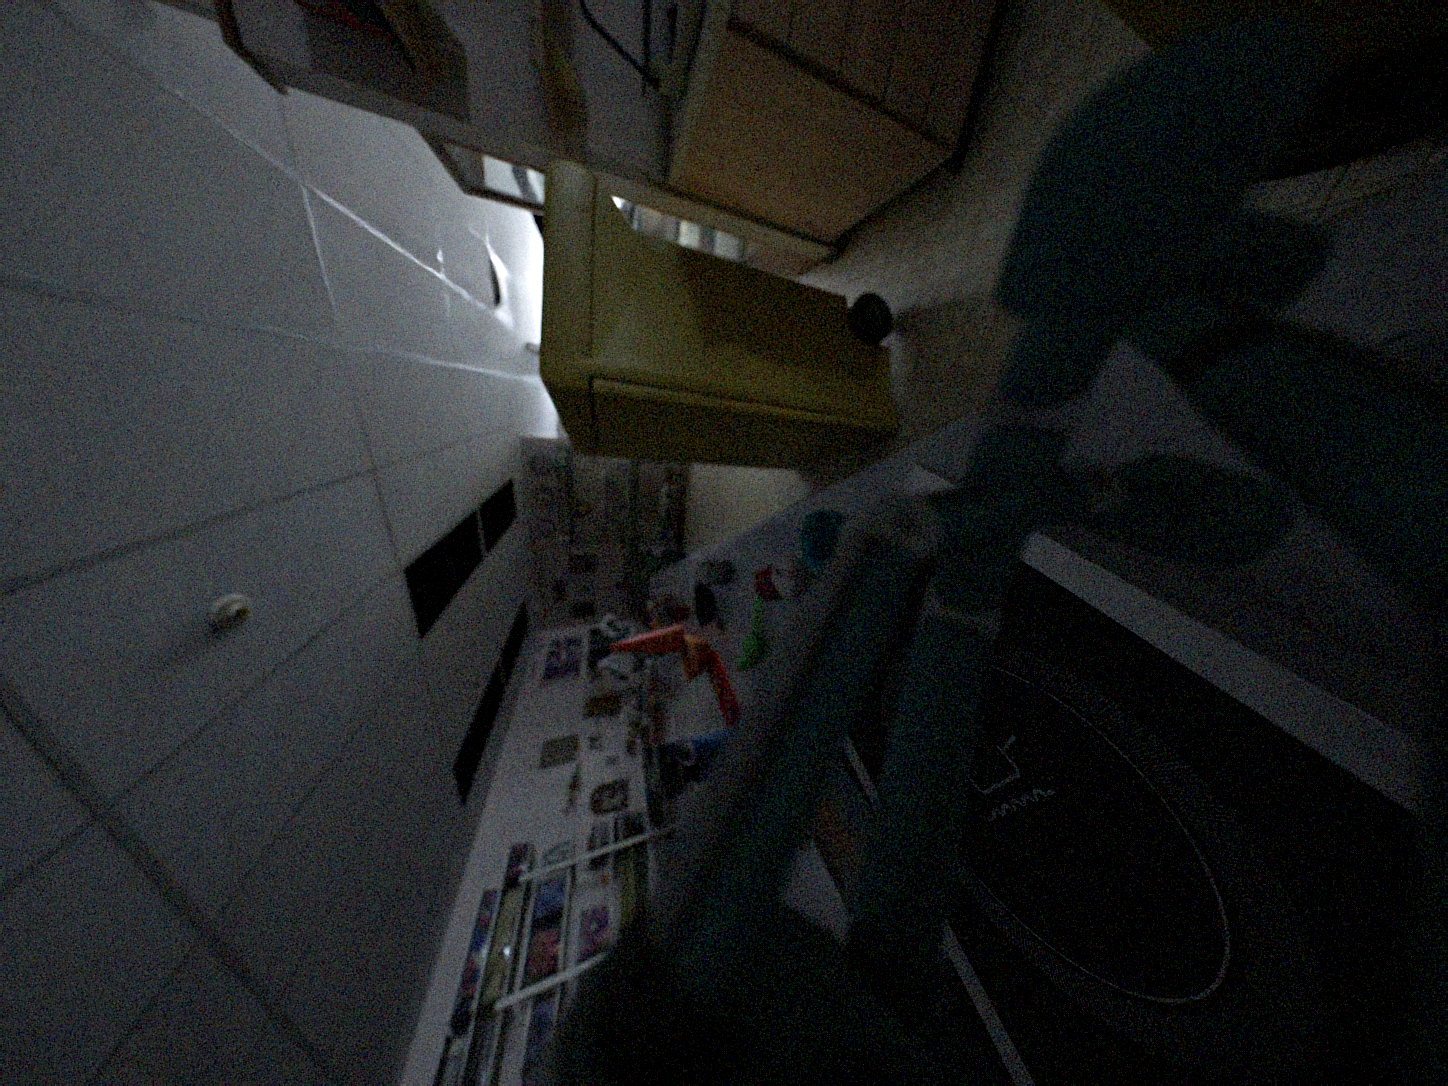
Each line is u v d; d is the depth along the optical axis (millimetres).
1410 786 109
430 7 877
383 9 792
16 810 663
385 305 1747
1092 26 753
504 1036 1987
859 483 492
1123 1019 169
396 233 1836
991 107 953
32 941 681
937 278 1111
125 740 811
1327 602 171
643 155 1204
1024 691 210
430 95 997
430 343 2181
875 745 328
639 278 950
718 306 1055
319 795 1351
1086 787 182
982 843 234
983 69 952
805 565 520
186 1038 928
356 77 943
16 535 663
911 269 1207
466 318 2723
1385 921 112
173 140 901
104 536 778
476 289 2925
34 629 683
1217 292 59
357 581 1553
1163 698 157
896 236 1271
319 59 913
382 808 1723
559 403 936
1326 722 121
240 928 1063
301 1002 1272
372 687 1650
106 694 781
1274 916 131
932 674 72
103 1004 776
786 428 1150
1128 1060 168
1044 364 53
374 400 1665
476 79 1015
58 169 713
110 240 787
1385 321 158
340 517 1456
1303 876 125
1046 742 199
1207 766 145
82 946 745
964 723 67
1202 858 147
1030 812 207
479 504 2991
